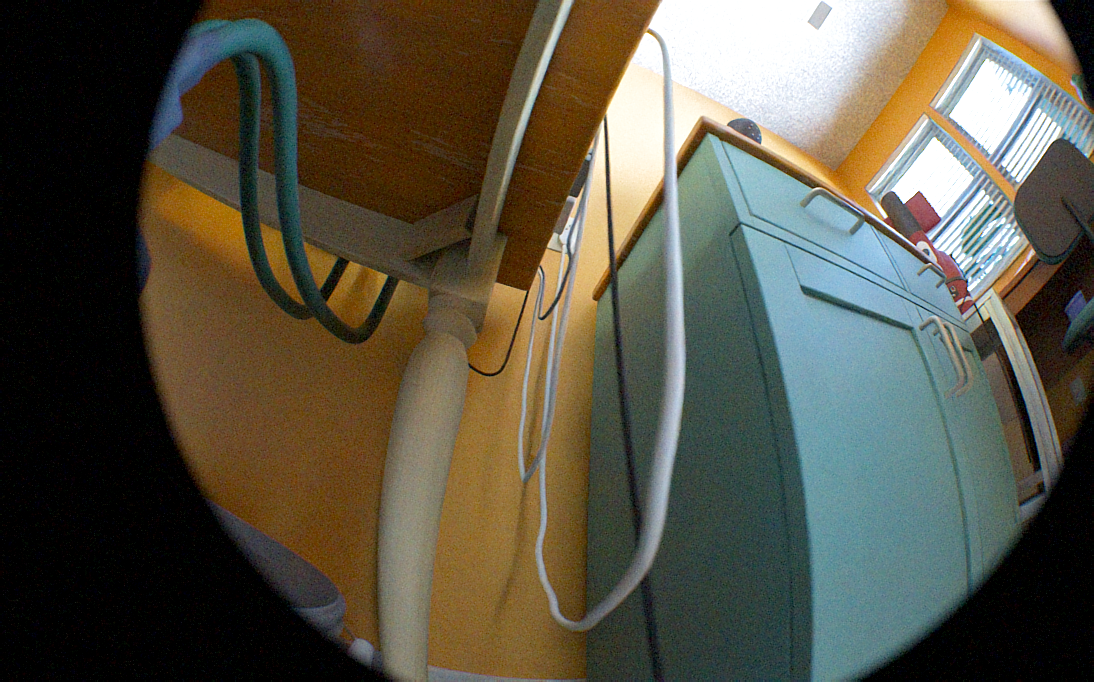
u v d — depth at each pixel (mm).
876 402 256
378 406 418
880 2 1505
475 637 237
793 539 152
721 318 315
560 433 525
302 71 301
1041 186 501
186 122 272
